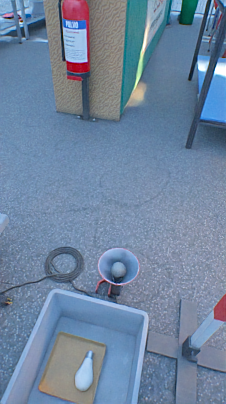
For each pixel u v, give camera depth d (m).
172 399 0.731
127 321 0.778
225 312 0.558
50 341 0.817
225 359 0.800
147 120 1.938
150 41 2.617
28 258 1.034
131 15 1.497
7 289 0.929
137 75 2.222
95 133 1.762
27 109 1.967
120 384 0.747
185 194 1.360
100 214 1.226
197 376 0.774
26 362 0.646
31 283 0.959
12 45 3.185
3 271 0.988
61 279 0.968
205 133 1.840
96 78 1.722
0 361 0.776
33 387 0.731
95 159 1.544
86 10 1.309
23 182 1.362
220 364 0.790
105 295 0.940
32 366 0.696
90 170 1.465
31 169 1.444
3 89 2.213
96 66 1.668
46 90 2.244
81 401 0.712
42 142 1.648
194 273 1.024
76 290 0.948
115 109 1.843
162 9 3.141
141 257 1.065
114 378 0.756
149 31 2.389
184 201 1.320
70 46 1.402
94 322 0.849
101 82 1.732
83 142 1.673
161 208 1.276
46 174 1.419
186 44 3.663
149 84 2.472
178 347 0.818
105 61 1.634
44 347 0.770
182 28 4.454
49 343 0.812
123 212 1.243
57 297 0.778
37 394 0.720
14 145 1.607
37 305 0.902
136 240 1.126
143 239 1.132
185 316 0.889
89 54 1.474
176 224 1.205
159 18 3.014
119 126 1.850
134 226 1.183
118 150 1.626
